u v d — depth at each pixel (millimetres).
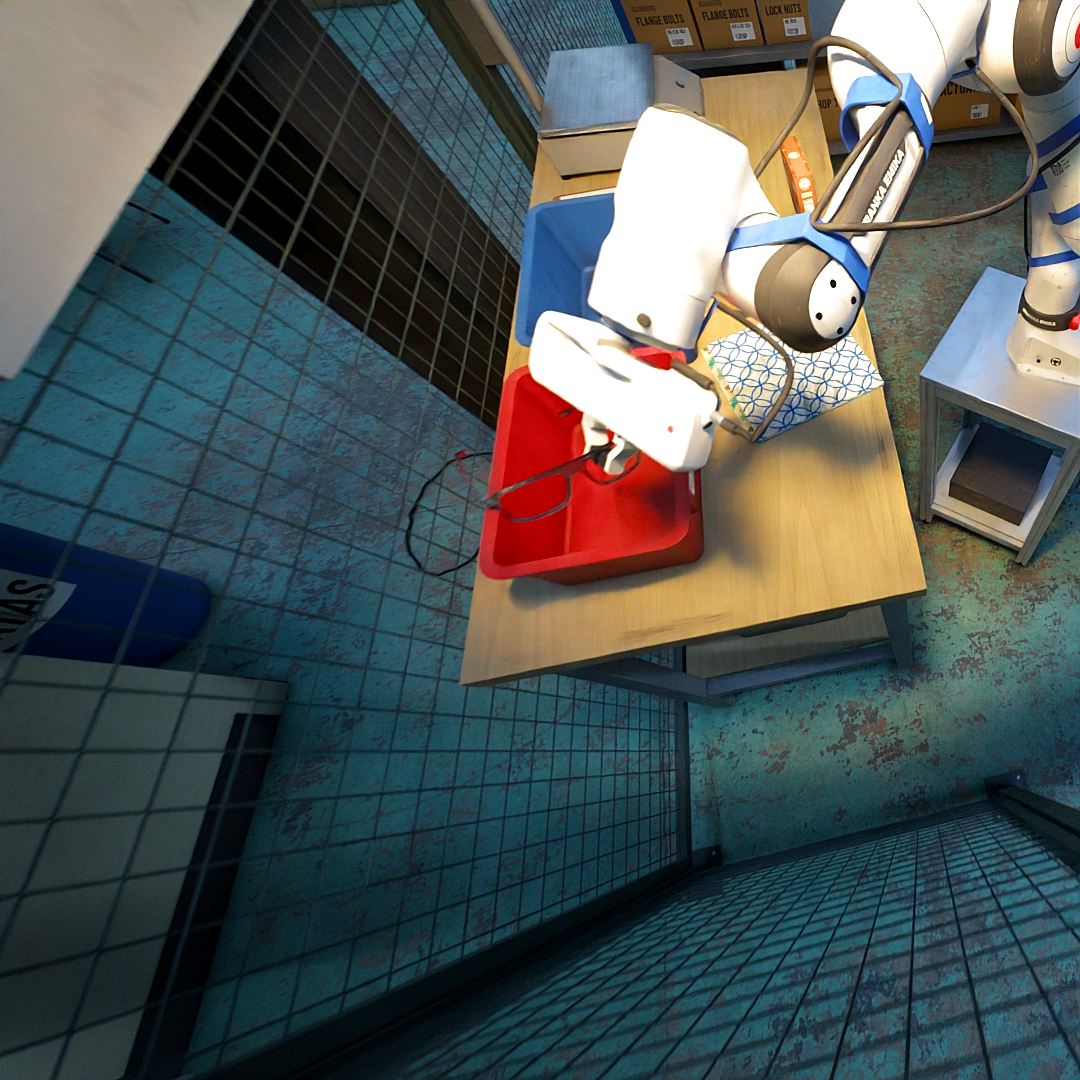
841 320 458
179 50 539
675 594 743
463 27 1005
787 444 850
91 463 1837
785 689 1557
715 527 787
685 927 1315
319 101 740
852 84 439
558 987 1263
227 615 1623
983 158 2636
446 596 1659
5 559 1255
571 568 676
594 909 914
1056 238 891
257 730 1445
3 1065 976
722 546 775
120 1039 1115
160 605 1515
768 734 1505
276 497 1793
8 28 423
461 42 1016
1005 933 1320
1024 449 1624
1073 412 1060
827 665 1360
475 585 744
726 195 409
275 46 692
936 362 1109
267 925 1304
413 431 1912
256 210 840
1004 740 1508
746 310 477
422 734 1491
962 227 2419
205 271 534
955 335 1141
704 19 2001
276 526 1749
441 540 1737
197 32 559
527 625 722
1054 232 882
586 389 466
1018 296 1192
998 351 1124
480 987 661
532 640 713
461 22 998
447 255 886
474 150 2600
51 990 1042
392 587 1668
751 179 438
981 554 1746
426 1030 558
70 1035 366
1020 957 1301
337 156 752
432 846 1379
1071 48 503
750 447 847
